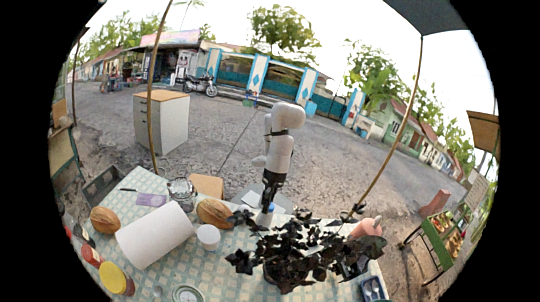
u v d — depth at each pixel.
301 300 0.230
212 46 6.726
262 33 7.368
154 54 0.631
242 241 0.398
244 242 0.397
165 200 0.418
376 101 8.023
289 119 0.400
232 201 1.034
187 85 5.316
